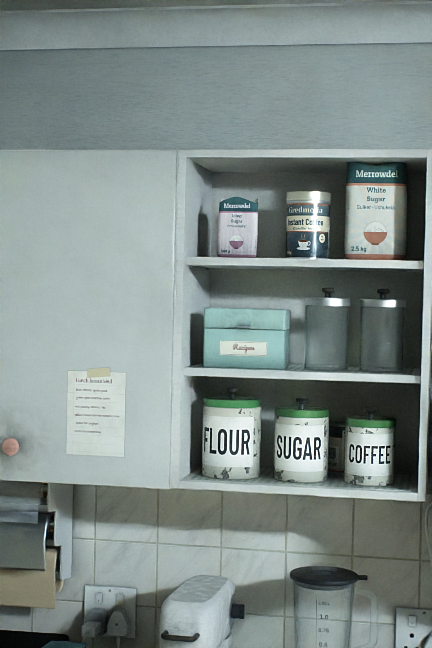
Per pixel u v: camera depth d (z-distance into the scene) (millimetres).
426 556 2674
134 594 2794
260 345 2478
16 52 2833
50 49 2817
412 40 2653
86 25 2775
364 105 2681
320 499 2716
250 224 2504
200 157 2446
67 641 2492
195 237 2563
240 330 2484
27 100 2830
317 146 2703
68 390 2487
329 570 2550
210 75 2746
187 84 2756
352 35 2676
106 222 2466
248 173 2713
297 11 2659
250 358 2482
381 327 2663
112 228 2463
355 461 2459
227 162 2526
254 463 2516
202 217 2631
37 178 2492
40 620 2848
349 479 2471
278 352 2473
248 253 2506
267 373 2442
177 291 2457
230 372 2456
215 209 2729
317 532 2719
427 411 2367
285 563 2735
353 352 2676
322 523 2716
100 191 2467
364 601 2702
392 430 2466
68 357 2486
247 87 2730
